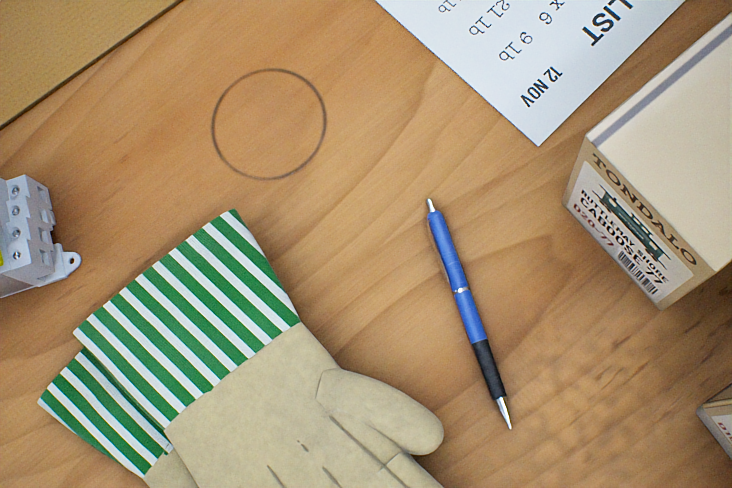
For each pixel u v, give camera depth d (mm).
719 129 413
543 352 525
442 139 559
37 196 562
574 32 561
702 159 411
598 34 559
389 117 566
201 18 595
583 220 525
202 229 531
